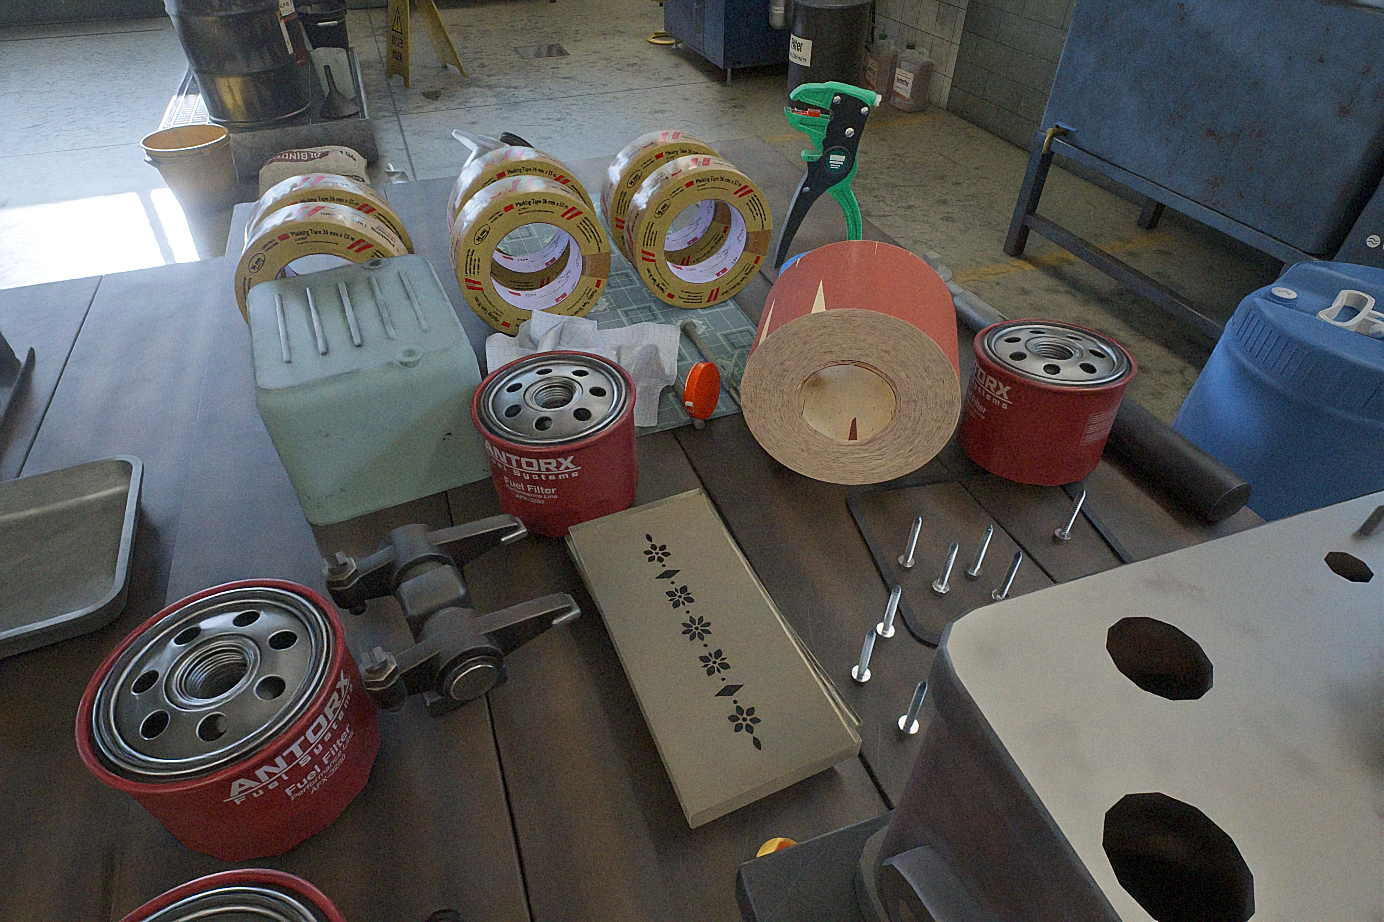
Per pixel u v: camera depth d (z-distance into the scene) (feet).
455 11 18.556
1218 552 0.496
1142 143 6.883
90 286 2.829
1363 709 0.411
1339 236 5.728
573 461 1.452
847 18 11.370
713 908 1.079
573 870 1.116
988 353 1.650
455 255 1.990
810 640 1.422
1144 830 0.399
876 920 0.624
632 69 14.696
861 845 0.696
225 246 8.891
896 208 9.787
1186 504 1.700
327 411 1.488
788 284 1.662
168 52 15.520
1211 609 0.461
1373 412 3.365
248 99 9.877
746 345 2.176
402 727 1.286
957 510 1.682
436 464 1.676
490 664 1.097
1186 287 8.238
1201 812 0.370
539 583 1.522
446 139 11.676
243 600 1.141
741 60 13.541
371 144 10.588
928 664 1.384
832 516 1.667
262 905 0.832
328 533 1.623
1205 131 6.325
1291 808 0.371
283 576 1.533
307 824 1.107
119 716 1.003
